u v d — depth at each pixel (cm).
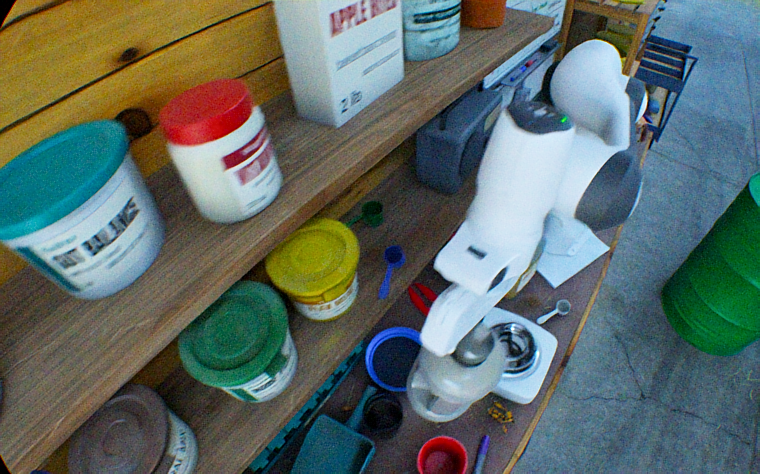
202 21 40.8
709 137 314.2
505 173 34.4
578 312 103.7
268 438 54.7
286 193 39.7
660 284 207.9
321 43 39.3
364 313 69.1
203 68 44.2
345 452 82.7
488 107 85.3
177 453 46.0
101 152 28.0
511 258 37.5
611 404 164.4
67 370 26.4
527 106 34.5
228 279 33.9
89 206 25.6
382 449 83.0
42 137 31.9
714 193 259.9
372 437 85.1
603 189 36.6
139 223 31.3
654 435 151.5
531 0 118.4
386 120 48.3
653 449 147.4
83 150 28.7
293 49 42.2
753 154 293.8
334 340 65.6
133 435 42.7
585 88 49.6
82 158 27.7
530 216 36.1
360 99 49.3
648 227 239.9
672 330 186.7
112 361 27.0
